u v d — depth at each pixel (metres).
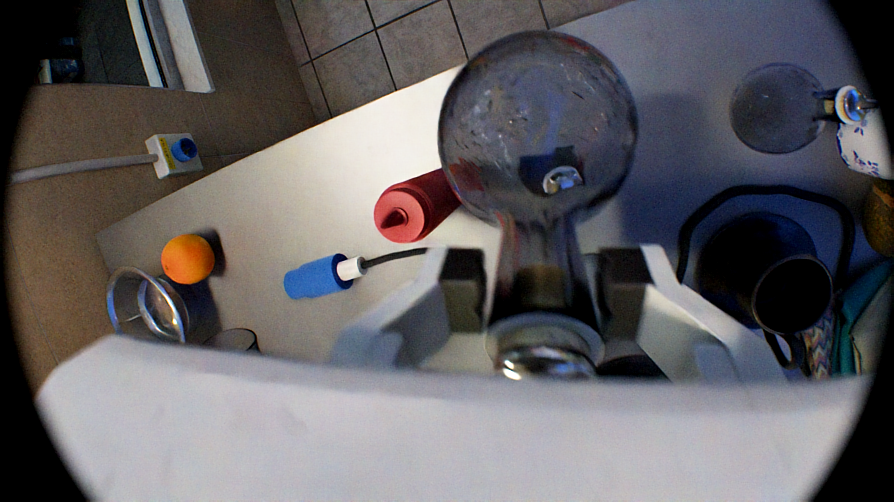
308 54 1.573
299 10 1.532
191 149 0.921
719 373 0.059
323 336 0.574
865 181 0.363
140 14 1.022
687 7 0.370
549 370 0.083
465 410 0.053
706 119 0.393
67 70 1.756
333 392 0.058
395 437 0.051
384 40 1.489
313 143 0.501
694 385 0.051
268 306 0.584
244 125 1.208
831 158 0.369
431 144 0.467
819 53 0.346
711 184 0.408
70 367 0.068
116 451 0.052
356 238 0.521
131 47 1.761
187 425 0.055
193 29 1.053
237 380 0.062
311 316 0.570
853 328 0.369
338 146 0.494
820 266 0.332
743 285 0.370
